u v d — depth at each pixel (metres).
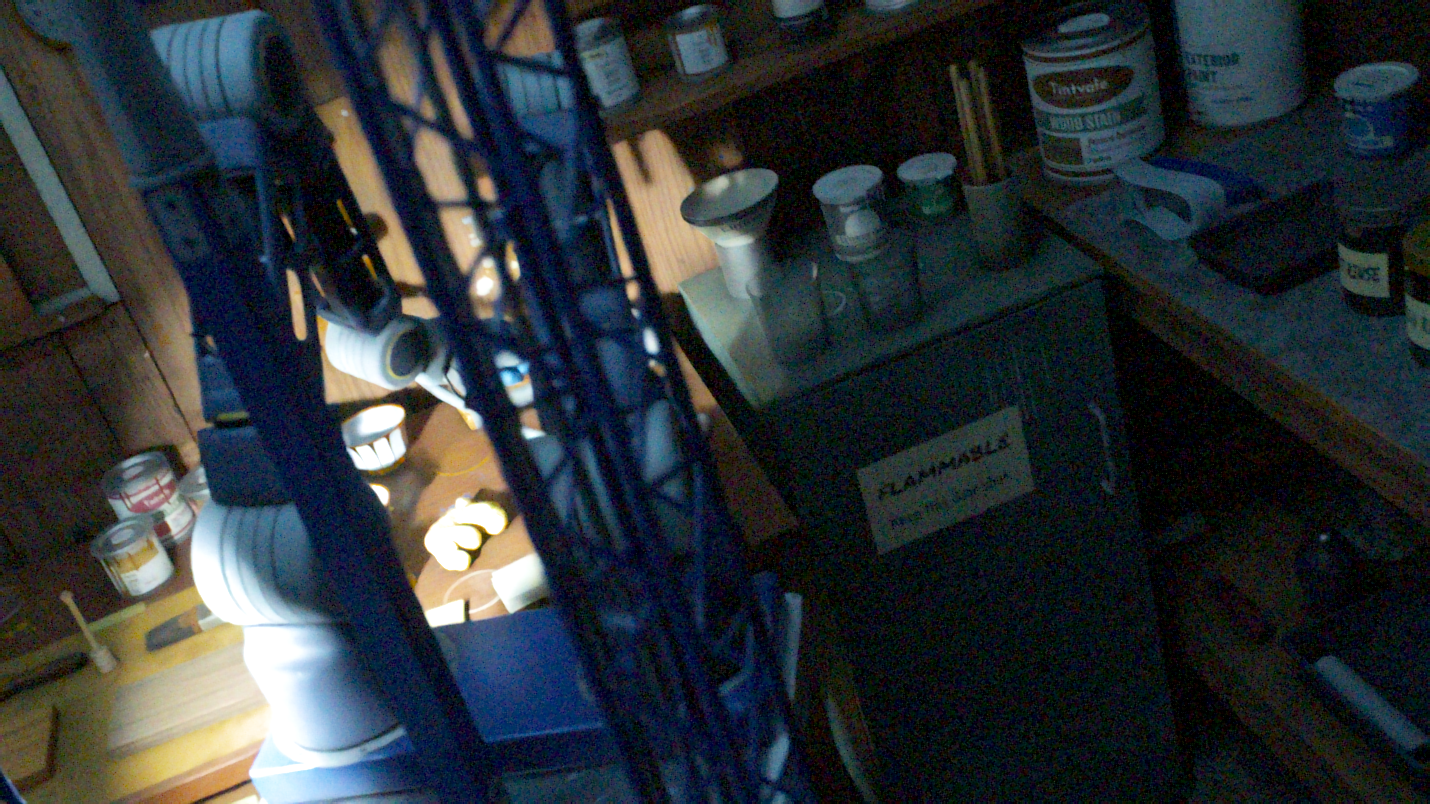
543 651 1.248
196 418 2.034
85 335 1.948
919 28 1.916
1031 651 2.057
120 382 1.986
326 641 1.168
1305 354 1.560
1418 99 1.986
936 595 1.971
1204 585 2.180
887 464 1.866
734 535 0.810
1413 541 2.117
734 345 1.926
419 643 1.034
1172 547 2.269
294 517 1.134
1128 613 2.078
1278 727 1.954
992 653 2.039
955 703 2.056
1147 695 2.152
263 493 1.144
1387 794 1.788
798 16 1.897
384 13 0.564
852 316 1.905
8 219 1.876
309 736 1.204
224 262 0.884
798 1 1.888
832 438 1.829
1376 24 2.011
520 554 1.724
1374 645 1.988
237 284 0.891
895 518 1.902
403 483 1.942
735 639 1.149
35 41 1.793
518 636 1.275
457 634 1.302
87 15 0.811
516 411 0.681
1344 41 2.090
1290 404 1.605
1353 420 1.454
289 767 1.211
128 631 1.816
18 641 1.869
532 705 1.192
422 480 1.935
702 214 2.033
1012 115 2.193
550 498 0.714
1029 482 1.939
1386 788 1.795
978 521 1.942
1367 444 1.446
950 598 1.980
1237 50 2.002
